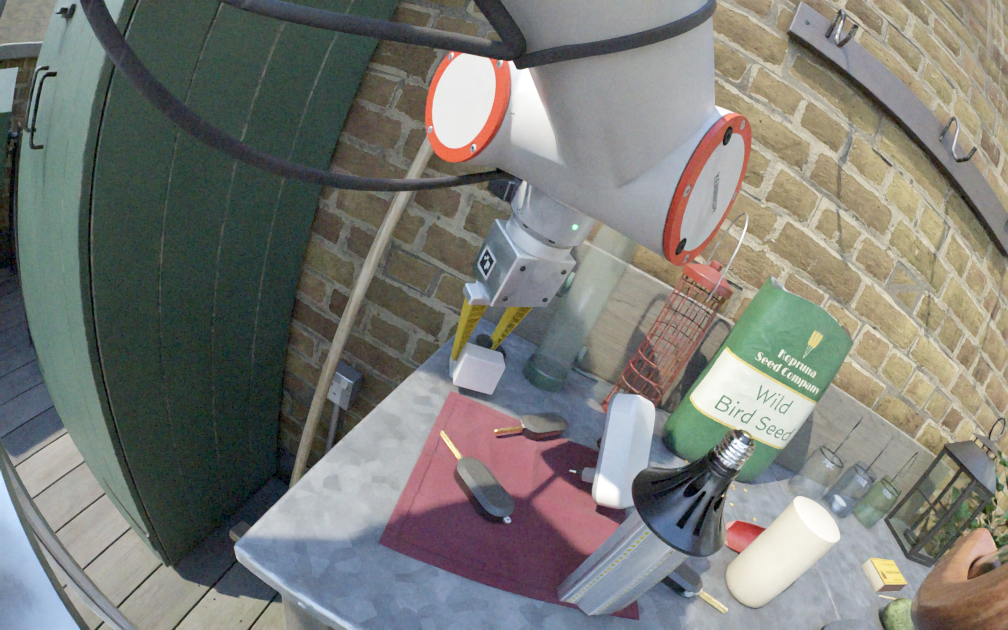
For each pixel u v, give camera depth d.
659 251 0.169
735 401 0.495
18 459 0.311
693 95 0.119
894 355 0.590
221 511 0.720
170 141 0.314
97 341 0.298
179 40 0.243
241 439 0.745
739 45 0.508
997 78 0.334
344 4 0.452
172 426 0.494
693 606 0.287
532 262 0.355
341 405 0.791
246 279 0.590
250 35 0.338
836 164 0.526
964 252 0.492
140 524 0.442
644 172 0.148
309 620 0.224
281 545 0.195
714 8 0.095
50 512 0.328
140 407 0.404
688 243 0.174
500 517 0.300
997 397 0.536
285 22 0.377
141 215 0.318
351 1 0.460
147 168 0.297
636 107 0.119
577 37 0.099
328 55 0.498
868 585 0.372
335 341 0.618
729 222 0.599
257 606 0.611
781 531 0.297
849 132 0.506
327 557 0.207
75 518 0.394
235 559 0.684
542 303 0.413
